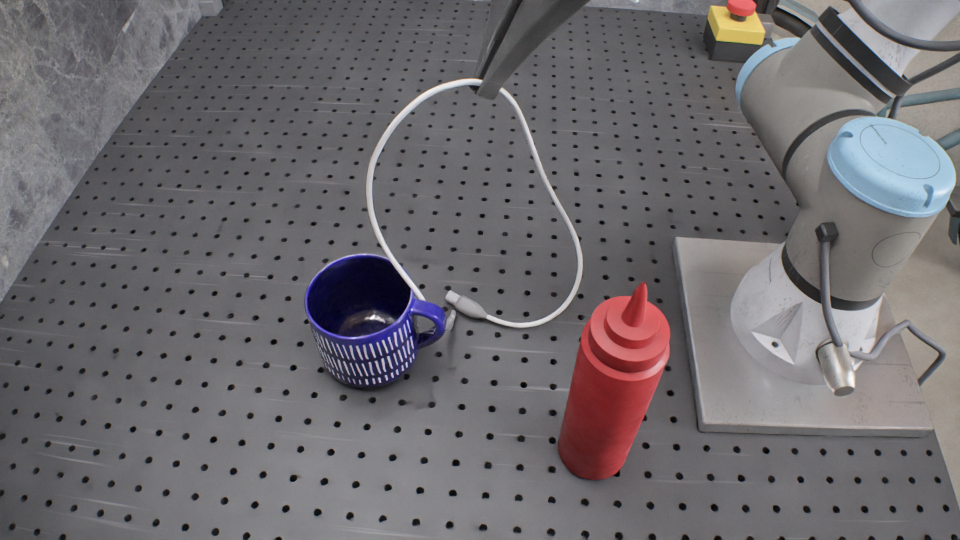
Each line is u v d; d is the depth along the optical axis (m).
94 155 0.750
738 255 0.627
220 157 0.750
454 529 0.469
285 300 0.611
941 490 0.479
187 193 0.708
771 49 0.531
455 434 0.522
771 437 0.516
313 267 0.636
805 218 0.472
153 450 0.504
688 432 0.521
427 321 0.594
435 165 0.738
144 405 0.539
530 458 0.507
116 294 0.612
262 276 0.628
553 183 0.719
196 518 0.469
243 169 0.735
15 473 0.484
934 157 0.412
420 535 0.465
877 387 0.527
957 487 1.245
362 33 0.939
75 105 0.703
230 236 0.664
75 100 0.702
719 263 0.620
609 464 0.471
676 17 0.982
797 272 0.492
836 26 0.466
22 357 0.560
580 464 0.478
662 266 0.640
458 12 0.981
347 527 0.468
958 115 1.619
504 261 0.643
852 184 0.414
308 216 0.683
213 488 0.485
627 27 0.956
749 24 0.867
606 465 0.471
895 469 0.494
